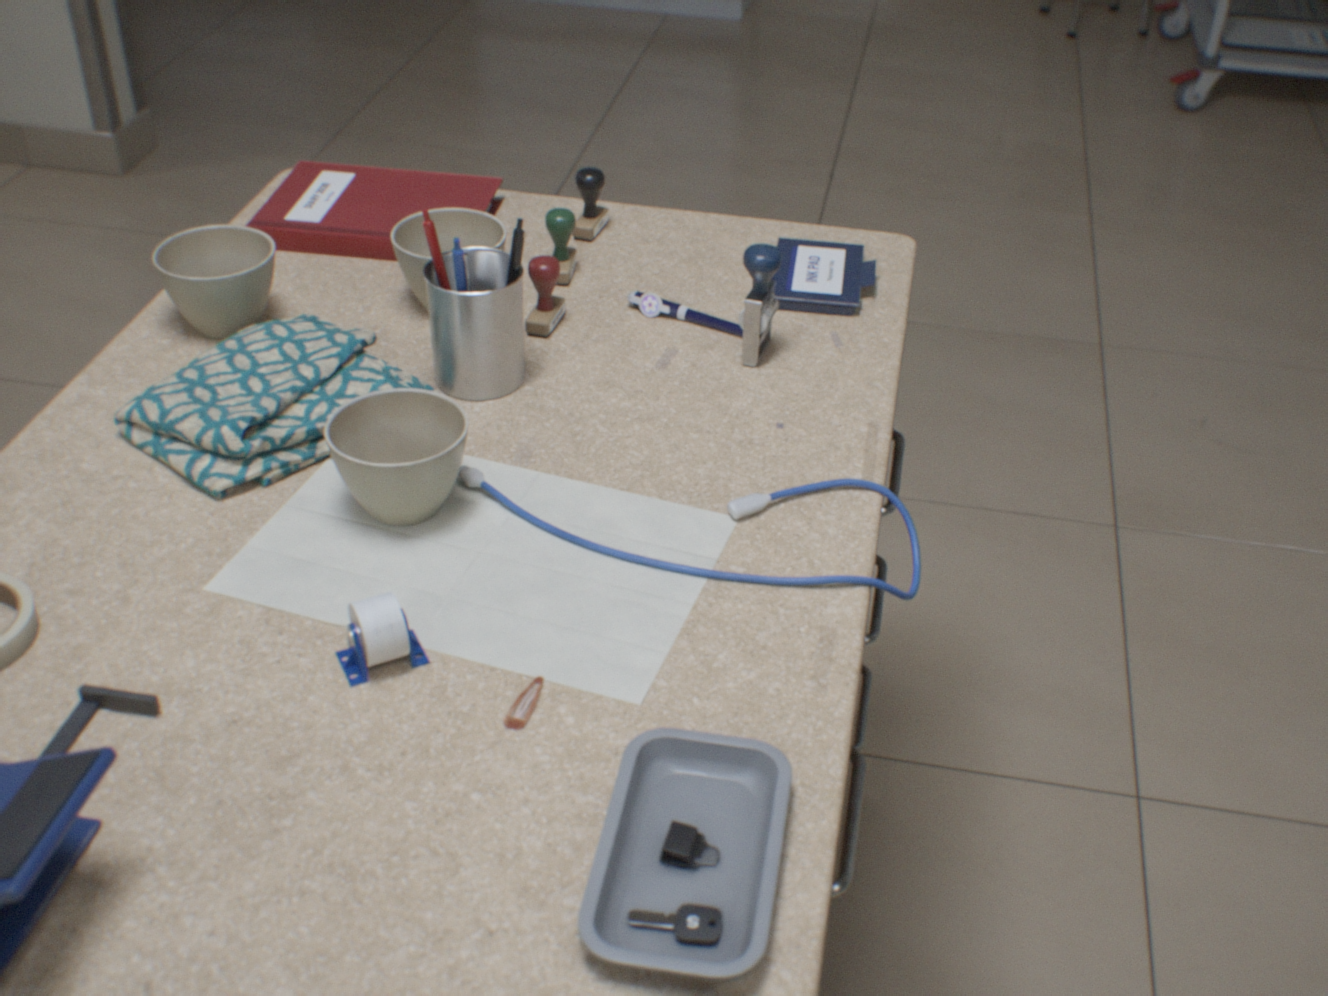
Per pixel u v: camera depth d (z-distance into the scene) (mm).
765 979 771
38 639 962
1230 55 3823
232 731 901
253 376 1167
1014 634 2191
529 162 3498
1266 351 2894
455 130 3637
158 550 1040
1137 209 3402
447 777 877
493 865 825
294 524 1068
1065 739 2019
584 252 1429
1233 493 2502
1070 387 2761
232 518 1072
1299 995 1700
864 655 2142
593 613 1000
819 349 1295
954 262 3156
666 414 1203
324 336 1222
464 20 4288
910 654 2147
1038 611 2235
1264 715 2070
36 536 1047
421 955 776
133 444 1143
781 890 818
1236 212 3408
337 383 1178
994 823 1893
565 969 772
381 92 3820
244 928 786
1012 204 3401
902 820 1892
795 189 3427
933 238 3245
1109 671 2132
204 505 1083
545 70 3987
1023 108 3883
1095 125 3805
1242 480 2534
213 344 1267
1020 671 2126
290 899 802
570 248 1397
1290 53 3845
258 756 886
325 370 1177
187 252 1287
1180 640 2193
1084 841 1874
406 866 823
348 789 867
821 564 1052
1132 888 1816
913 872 1825
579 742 904
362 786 869
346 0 4394
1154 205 3423
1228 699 2094
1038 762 1982
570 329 1308
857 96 3911
